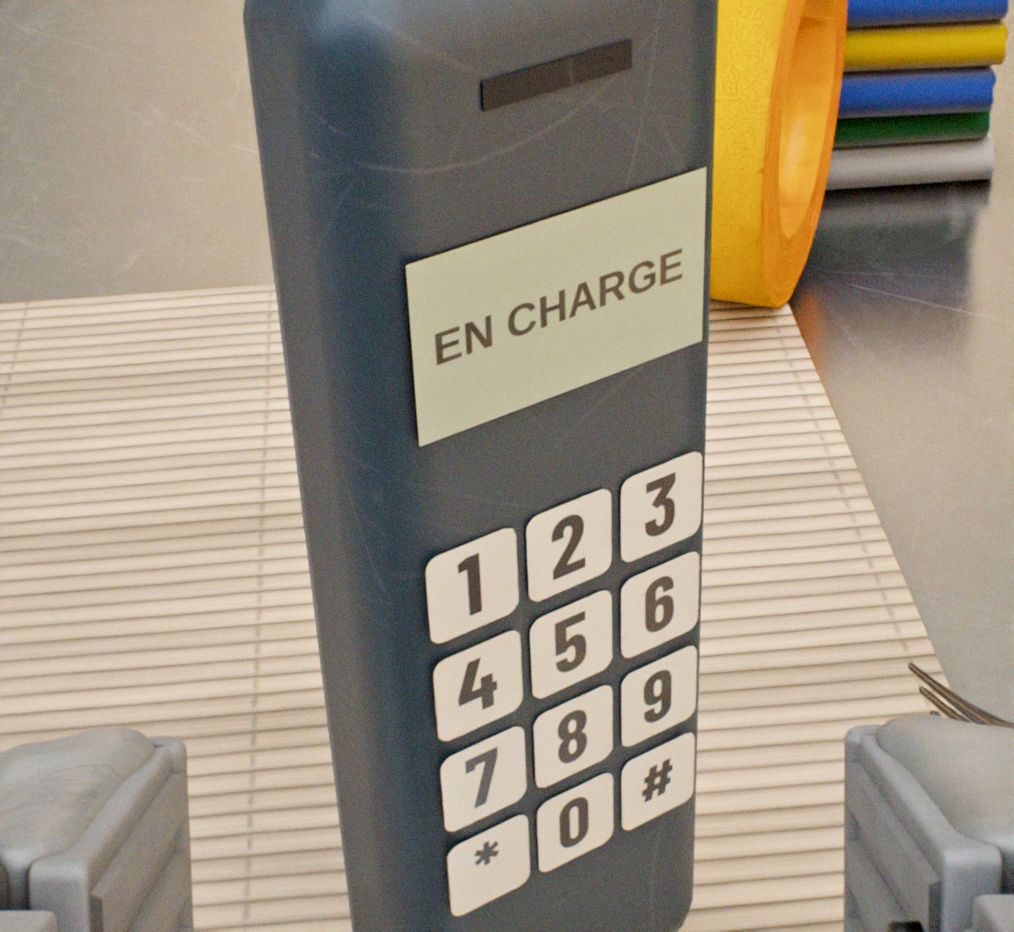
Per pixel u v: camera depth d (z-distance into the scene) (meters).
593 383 0.212
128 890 0.118
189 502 0.380
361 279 0.191
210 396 0.413
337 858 0.299
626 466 0.222
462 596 0.216
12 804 0.122
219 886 0.295
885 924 0.124
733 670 0.333
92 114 0.552
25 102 0.561
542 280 0.200
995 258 0.463
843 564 0.357
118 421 0.406
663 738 0.250
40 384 0.420
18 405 0.413
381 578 0.213
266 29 0.186
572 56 0.189
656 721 0.247
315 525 0.221
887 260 0.464
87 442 0.400
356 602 0.218
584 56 0.189
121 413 0.409
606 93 0.194
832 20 0.438
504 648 0.224
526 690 0.231
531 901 0.251
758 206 0.389
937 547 0.368
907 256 0.466
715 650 0.338
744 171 0.386
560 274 0.201
